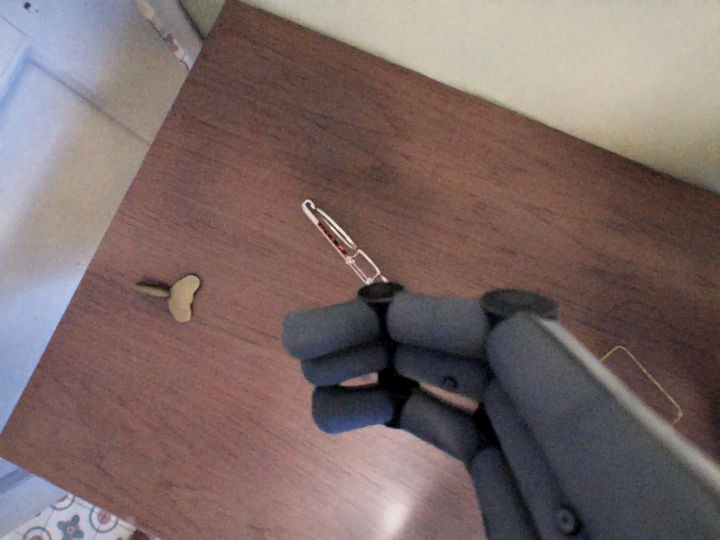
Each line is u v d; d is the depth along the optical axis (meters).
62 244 0.350
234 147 0.234
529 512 0.054
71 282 0.381
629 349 0.216
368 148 0.232
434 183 0.229
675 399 0.213
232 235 0.228
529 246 0.224
